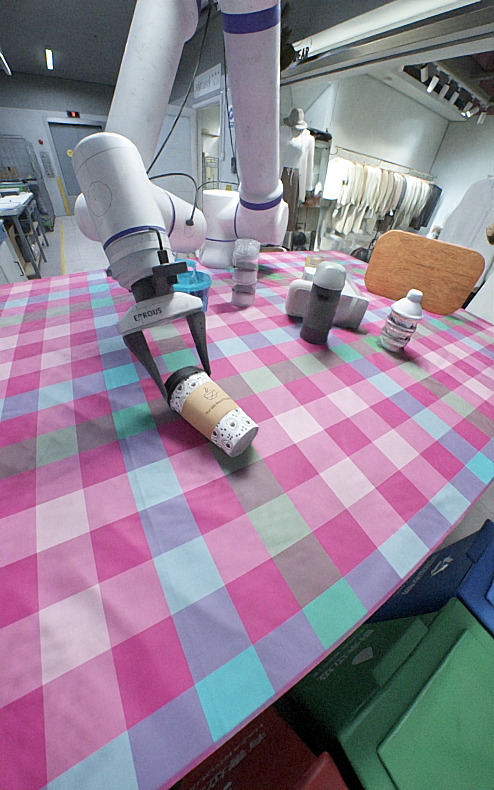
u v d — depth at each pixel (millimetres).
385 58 1710
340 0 1563
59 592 251
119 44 3396
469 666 346
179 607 256
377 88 3316
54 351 560
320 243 4840
